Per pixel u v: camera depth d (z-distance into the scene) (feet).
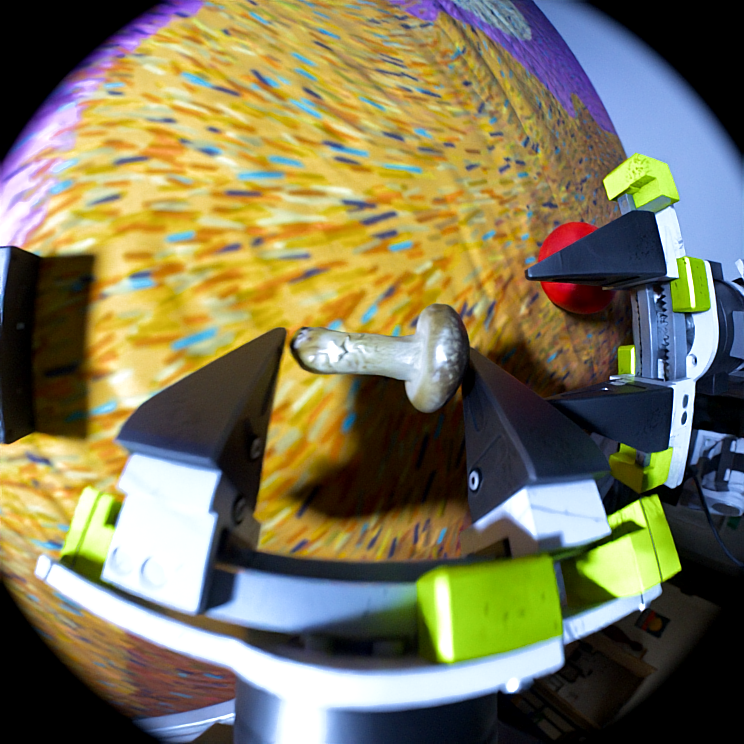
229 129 0.308
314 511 0.433
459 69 0.466
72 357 0.258
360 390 0.446
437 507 0.543
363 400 0.450
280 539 0.412
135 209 0.274
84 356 0.267
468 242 0.508
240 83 0.295
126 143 0.242
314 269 0.396
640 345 0.348
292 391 0.402
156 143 0.265
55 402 0.248
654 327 0.303
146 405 0.175
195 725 0.280
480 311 0.535
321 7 0.304
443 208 0.478
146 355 0.310
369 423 0.458
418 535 0.532
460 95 0.473
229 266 0.346
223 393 0.203
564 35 0.748
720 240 0.761
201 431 0.165
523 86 0.574
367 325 0.440
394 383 0.470
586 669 15.387
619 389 0.286
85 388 0.271
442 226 0.480
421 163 0.449
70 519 0.255
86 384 0.272
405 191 0.442
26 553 0.199
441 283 0.490
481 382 0.267
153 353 0.314
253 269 0.360
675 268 0.237
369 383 0.451
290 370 0.398
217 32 0.243
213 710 0.334
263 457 0.255
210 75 0.269
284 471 0.407
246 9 0.245
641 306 0.317
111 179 0.246
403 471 0.496
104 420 0.287
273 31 0.286
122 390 0.298
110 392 0.290
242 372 0.231
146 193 0.276
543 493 0.171
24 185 0.166
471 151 0.496
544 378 0.653
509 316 0.573
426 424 0.506
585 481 0.179
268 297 0.374
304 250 0.386
